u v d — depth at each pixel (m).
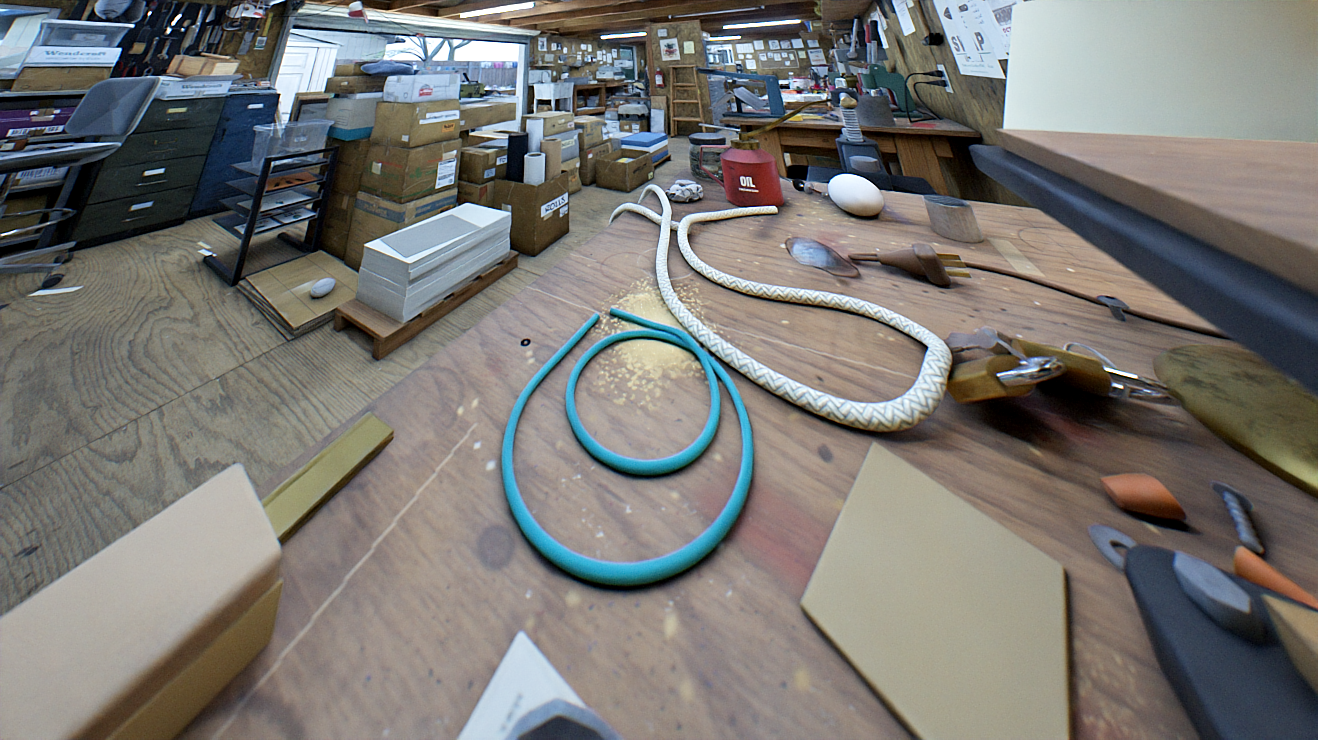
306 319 1.217
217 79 2.341
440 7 5.023
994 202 0.965
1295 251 0.060
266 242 1.871
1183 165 0.101
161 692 0.101
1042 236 0.373
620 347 0.238
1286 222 0.066
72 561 0.640
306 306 1.286
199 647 0.108
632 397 0.201
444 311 1.266
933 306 0.270
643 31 6.878
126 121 1.840
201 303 1.372
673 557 0.132
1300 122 0.154
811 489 0.156
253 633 0.115
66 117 2.033
